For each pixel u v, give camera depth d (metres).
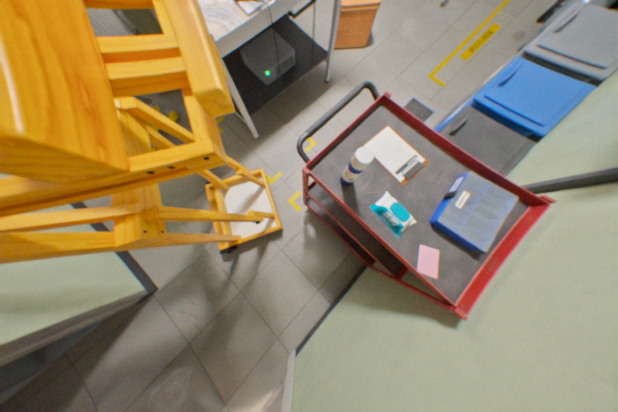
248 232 1.244
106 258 1.123
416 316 0.616
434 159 0.620
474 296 0.486
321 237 1.316
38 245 0.304
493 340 0.437
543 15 1.837
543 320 0.413
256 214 0.962
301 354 1.033
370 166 0.606
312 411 0.689
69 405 1.073
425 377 0.478
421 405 0.451
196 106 0.294
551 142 0.843
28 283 0.857
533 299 0.445
